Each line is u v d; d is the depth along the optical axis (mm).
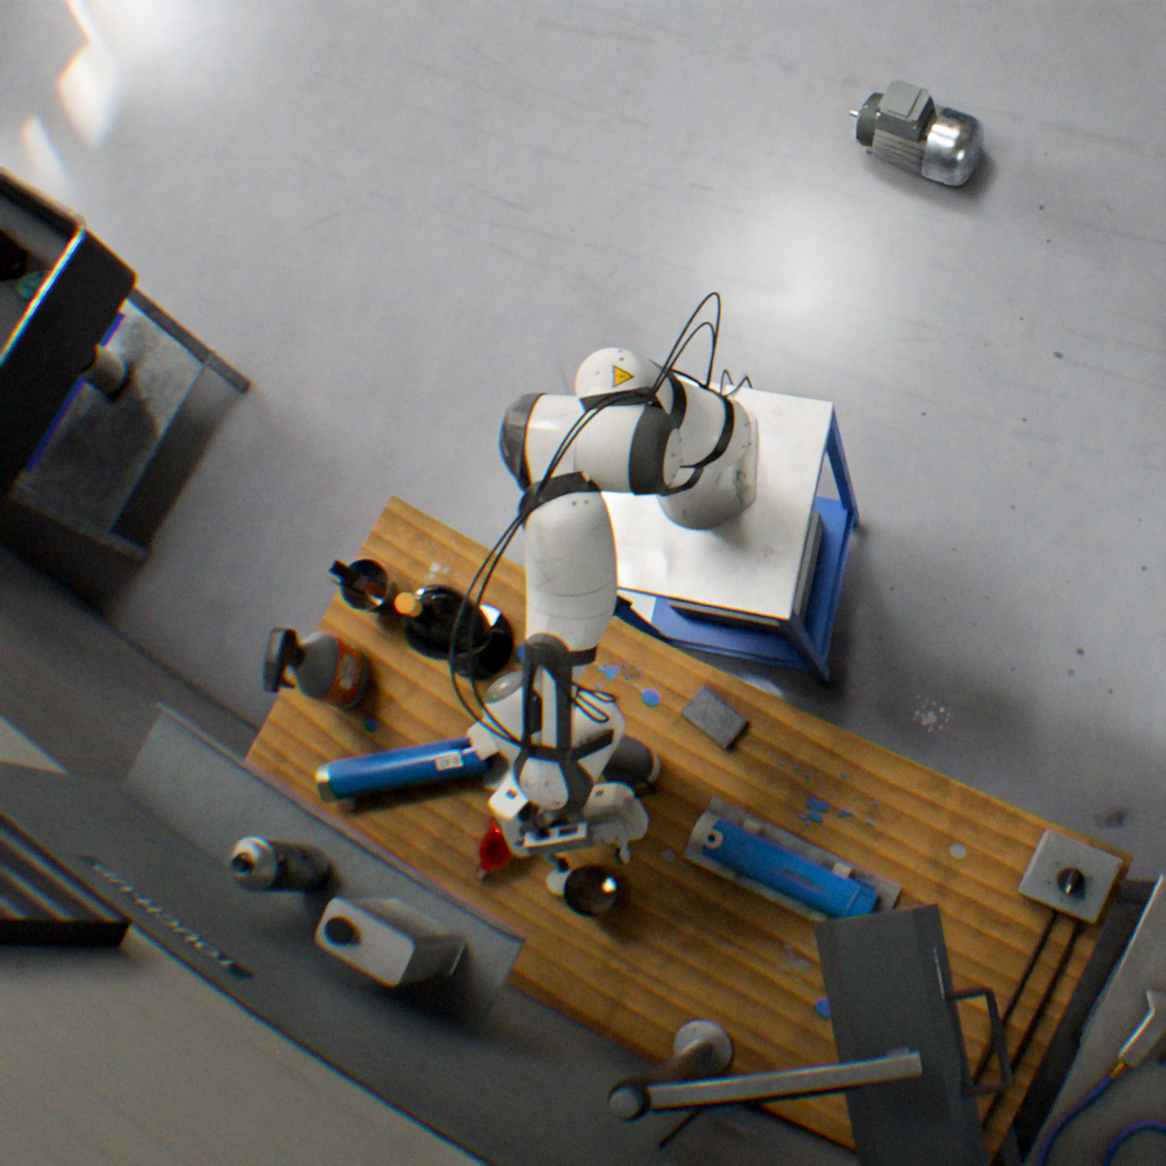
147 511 2911
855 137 3360
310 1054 1066
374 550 1998
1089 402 3072
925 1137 1323
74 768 1498
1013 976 1750
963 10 3528
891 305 3169
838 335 3136
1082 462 3011
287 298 3158
